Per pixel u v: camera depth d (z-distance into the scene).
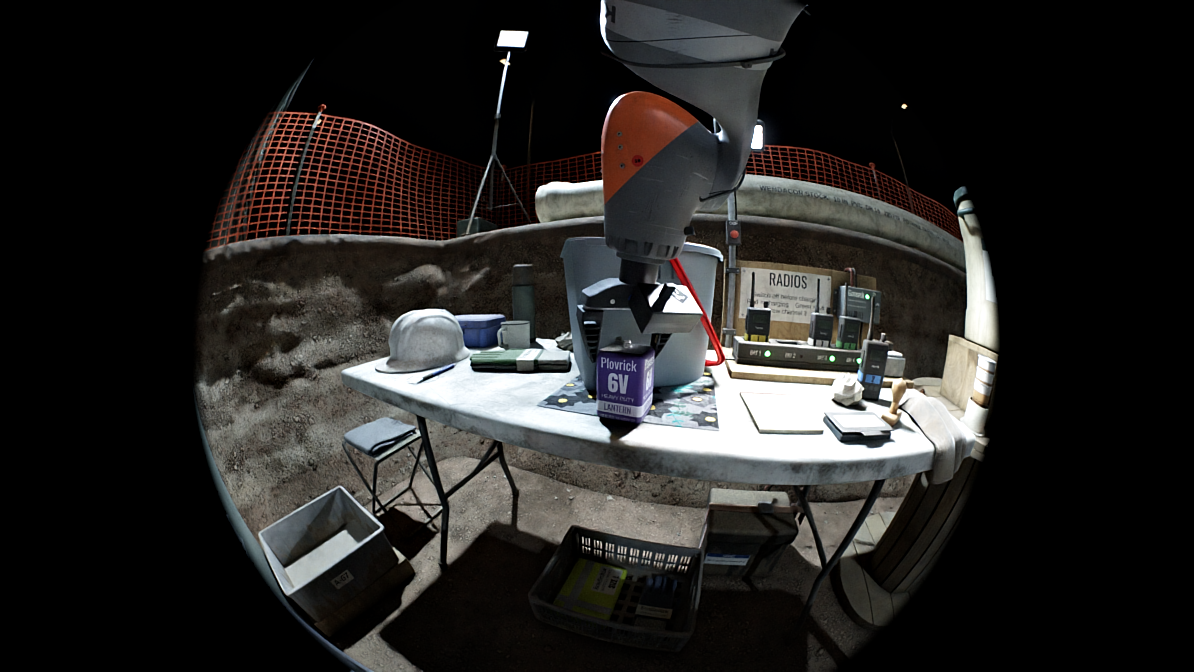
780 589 0.592
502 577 0.746
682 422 0.383
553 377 0.592
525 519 1.054
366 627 0.342
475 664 0.380
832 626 0.324
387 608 0.470
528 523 1.032
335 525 0.637
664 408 0.432
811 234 1.130
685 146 0.231
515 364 0.628
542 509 1.123
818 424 0.326
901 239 1.094
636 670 0.409
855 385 0.375
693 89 0.134
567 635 0.542
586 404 0.451
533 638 0.520
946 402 0.340
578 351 0.574
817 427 0.319
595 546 0.838
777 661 0.303
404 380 0.545
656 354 0.418
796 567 0.661
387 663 0.239
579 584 0.711
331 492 0.665
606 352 0.377
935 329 0.858
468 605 0.601
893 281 0.982
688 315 0.286
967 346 0.260
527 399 0.472
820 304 0.684
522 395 0.490
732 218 0.711
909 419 0.281
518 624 0.565
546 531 0.994
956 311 0.723
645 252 0.302
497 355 0.663
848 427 0.285
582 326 0.350
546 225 1.607
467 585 0.683
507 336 0.823
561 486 1.289
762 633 0.441
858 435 0.271
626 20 0.092
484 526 0.985
